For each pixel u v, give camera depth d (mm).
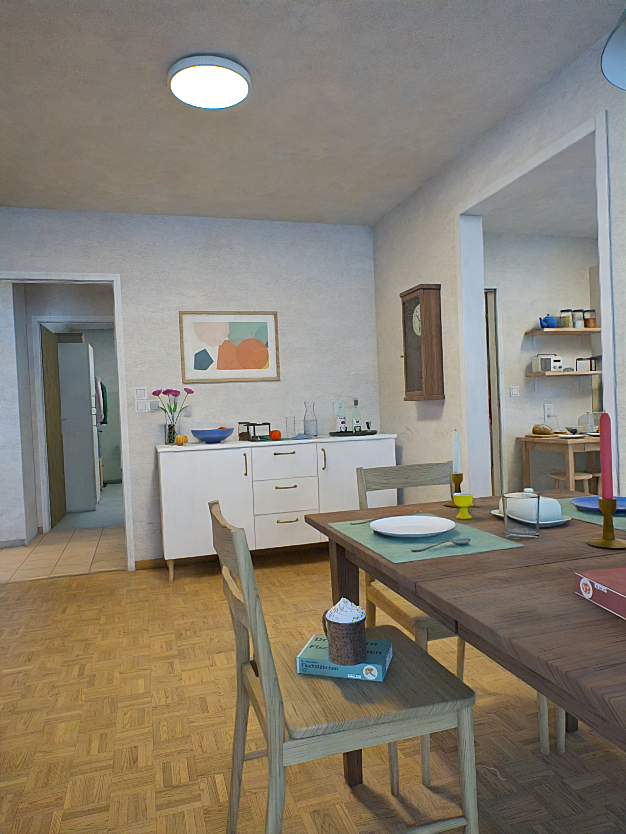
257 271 4139
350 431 4259
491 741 1775
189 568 3905
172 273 3967
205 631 2768
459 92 2548
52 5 1903
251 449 3675
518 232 4729
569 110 2381
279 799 1056
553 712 1923
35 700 2160
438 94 2557
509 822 1432
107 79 2334
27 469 4974
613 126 2170
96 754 1797
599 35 2187
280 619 2883
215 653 2511
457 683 1214
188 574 3760
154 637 2721
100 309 5448
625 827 1399
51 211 3742
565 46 2247
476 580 979
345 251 4331
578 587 884
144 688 2218
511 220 4403
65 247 3769
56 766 1744
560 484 4915
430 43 2191
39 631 2863
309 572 3686
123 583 3622
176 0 1905
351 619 1232
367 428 4069
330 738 1086
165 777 1668
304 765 1696
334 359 4314
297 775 1651
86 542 4860
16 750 1838
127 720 1990
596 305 4914
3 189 3395
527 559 1093
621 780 1570
